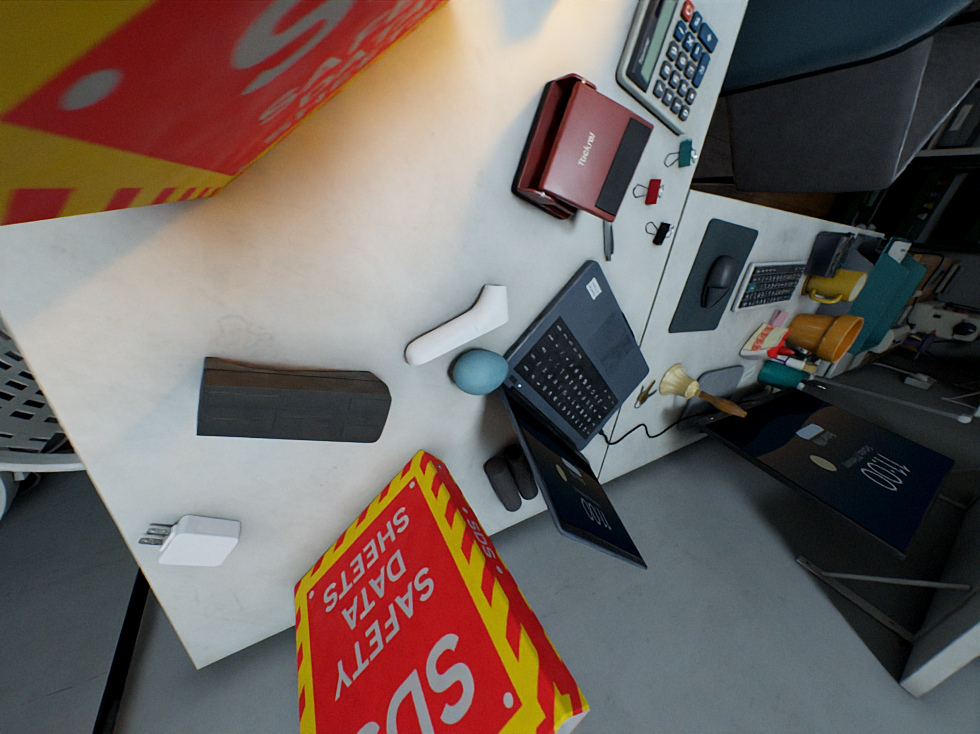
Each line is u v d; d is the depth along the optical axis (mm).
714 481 901
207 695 429
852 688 507
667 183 495
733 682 499
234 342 301
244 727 407
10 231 213
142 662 452
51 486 681
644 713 457
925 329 1841
